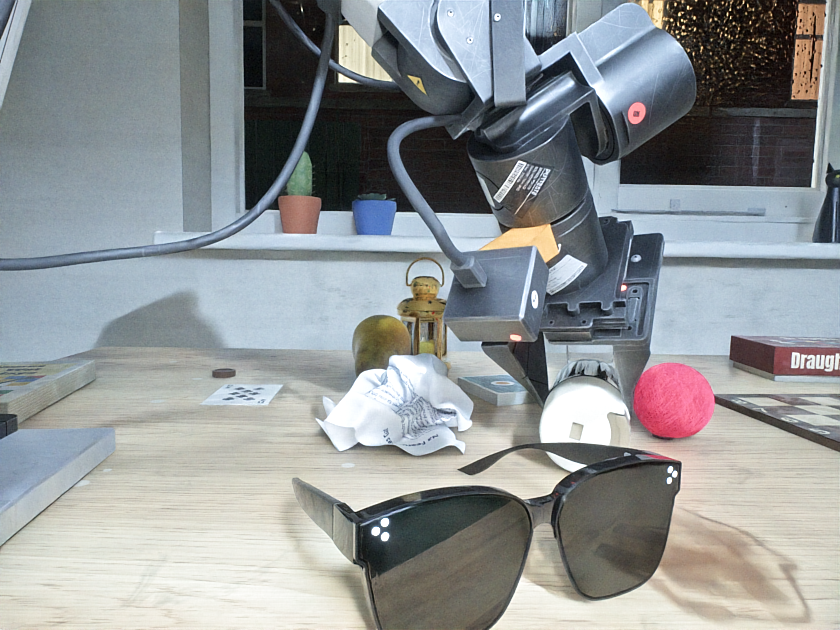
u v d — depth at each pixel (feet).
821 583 0.822
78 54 3.269
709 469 1.281
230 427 1.542
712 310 3.474
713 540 0.946
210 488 1.127
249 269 3.401
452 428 1.567
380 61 1.101
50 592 0.768
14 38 0.971
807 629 0.716
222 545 0.903
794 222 3.930
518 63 0.895
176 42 3.273
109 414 1.651
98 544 0.899
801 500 1.117
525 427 1.589
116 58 3.275
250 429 1.527
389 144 0.909
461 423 1.497
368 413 1.308
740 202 3.979
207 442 1.412
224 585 0.792
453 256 0.843
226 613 0.729
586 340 1.147
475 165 1.029
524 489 1.149
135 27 3.261
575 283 1.149
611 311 1.102
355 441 1.378
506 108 1.057
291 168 1.077
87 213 3.353
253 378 2.192
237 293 3.413
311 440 1.441
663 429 1.450
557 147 0.964
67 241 3.366
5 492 0.949
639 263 1.244
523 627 0.710
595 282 1.155
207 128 3.762
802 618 0.738
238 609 0.738
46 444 1.196
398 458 1.319
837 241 3.539
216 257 3.391
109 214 3.356
